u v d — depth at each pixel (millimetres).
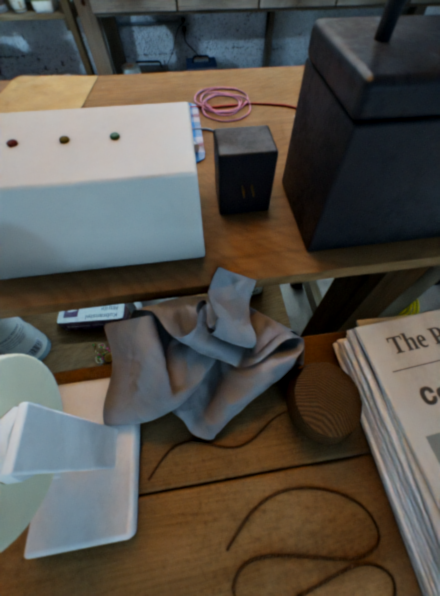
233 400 284
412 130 220
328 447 299
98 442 237
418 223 322
